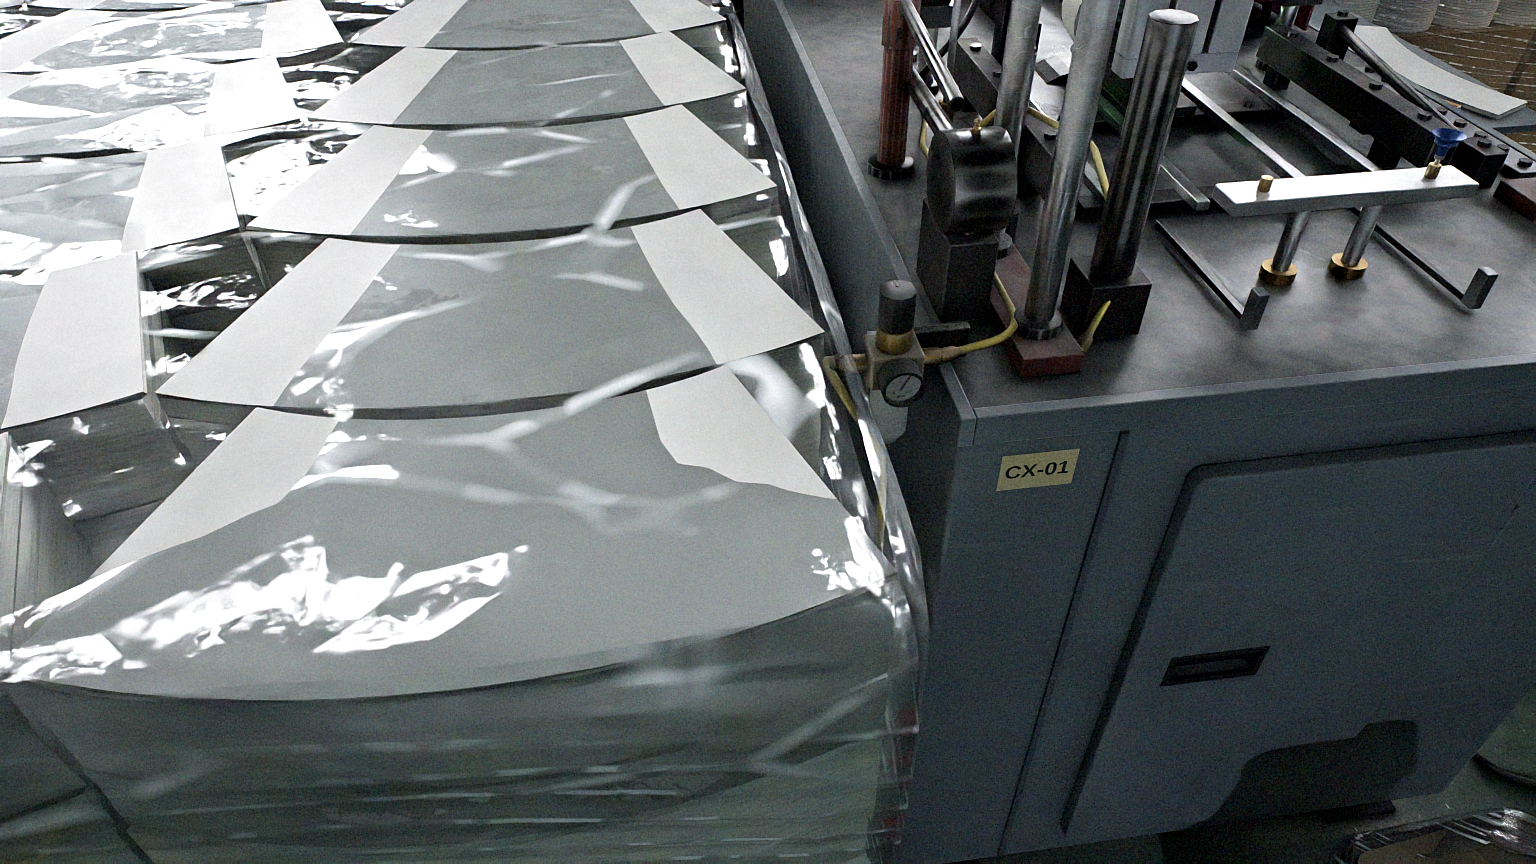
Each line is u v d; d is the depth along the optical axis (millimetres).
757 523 334
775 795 363
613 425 375
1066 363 918
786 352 414
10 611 321
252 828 334
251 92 636
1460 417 966
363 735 295
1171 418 909
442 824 330
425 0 776
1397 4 2110
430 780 314
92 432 393
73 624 304
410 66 668
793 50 1619
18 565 339
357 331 426
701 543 327
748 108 2443
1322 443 963
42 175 549
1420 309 999
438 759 307
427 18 745
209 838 343
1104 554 1030
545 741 308
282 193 621
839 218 1375
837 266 1427
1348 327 977
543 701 293
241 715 286
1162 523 1010
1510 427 985
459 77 652
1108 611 1097
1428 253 1082
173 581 318
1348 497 988
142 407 396
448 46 698
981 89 1295
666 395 388
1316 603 1103
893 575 315
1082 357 916
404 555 326
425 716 290
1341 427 952
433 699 285
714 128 632
